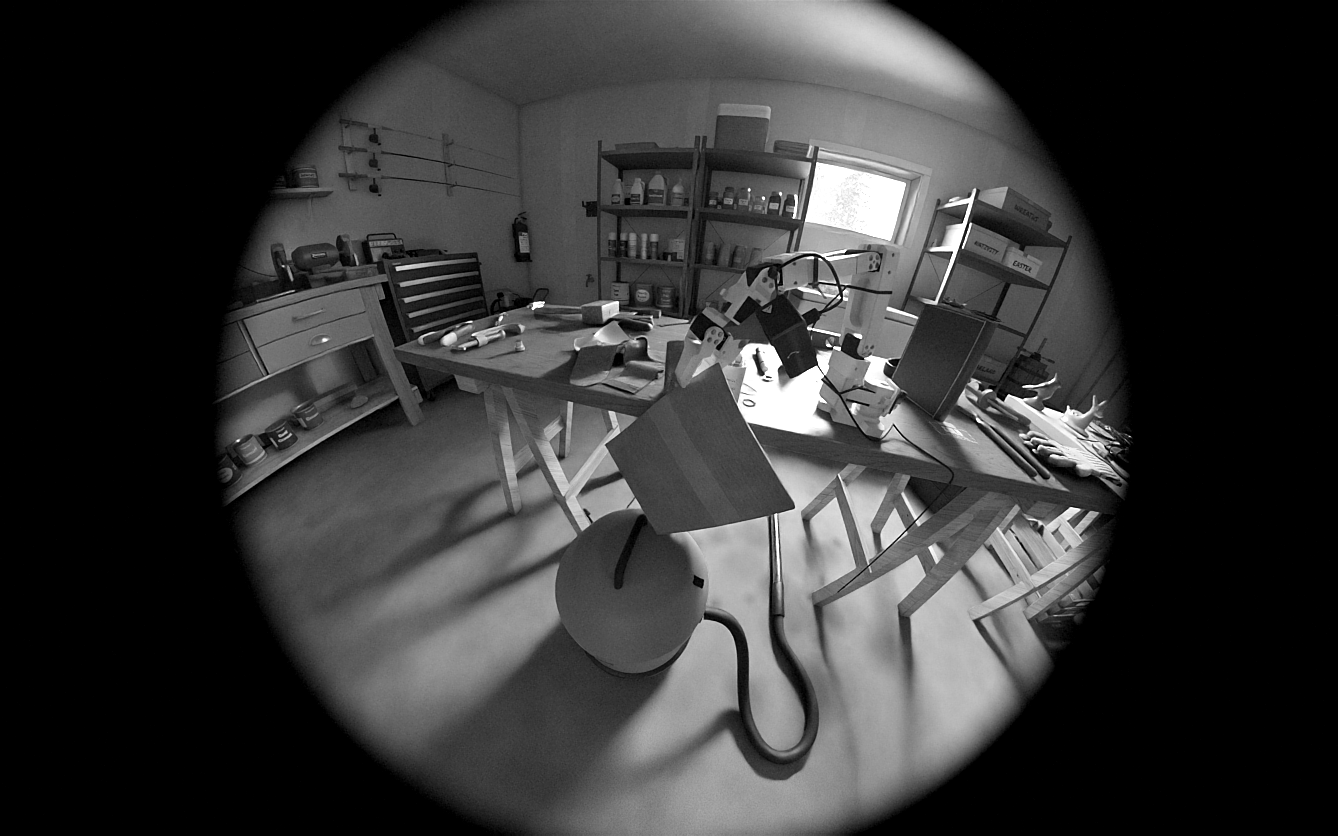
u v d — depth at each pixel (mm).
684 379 318
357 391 1200
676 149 1454
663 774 385
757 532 1005
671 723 482
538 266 2544
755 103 1421
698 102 1501
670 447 372
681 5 765
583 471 863
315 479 866
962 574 796
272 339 568
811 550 938
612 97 1582
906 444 347
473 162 1588
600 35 987
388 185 1099
